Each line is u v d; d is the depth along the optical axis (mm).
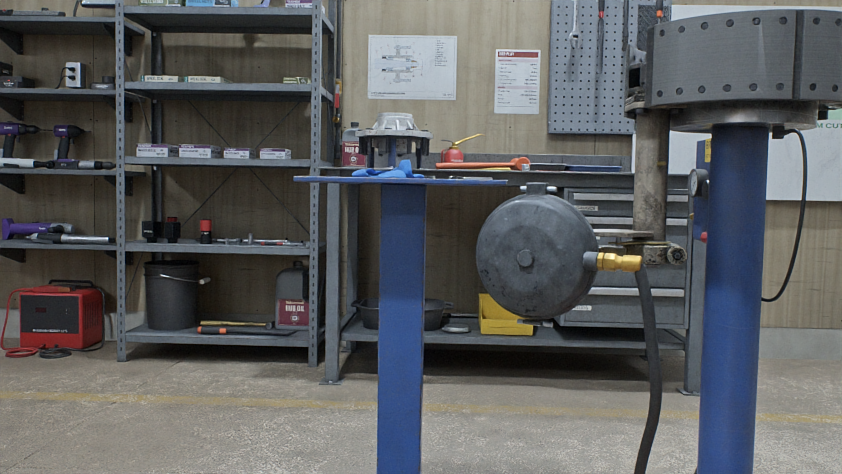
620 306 2810
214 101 3490
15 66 3513
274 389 2769
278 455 2088
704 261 2785
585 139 3440
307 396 2685
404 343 1457
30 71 3512
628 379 3023
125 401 2578
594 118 3393
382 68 3419
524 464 2056
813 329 3456
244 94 3425
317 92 3052
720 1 3381
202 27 3429
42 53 3505
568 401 2686
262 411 2495
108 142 3520
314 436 2254
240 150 3159
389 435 1469
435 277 3503
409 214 1441
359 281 3517
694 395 2797
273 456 2080
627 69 1272
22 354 3194
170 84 3075
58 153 3429
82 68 3470
